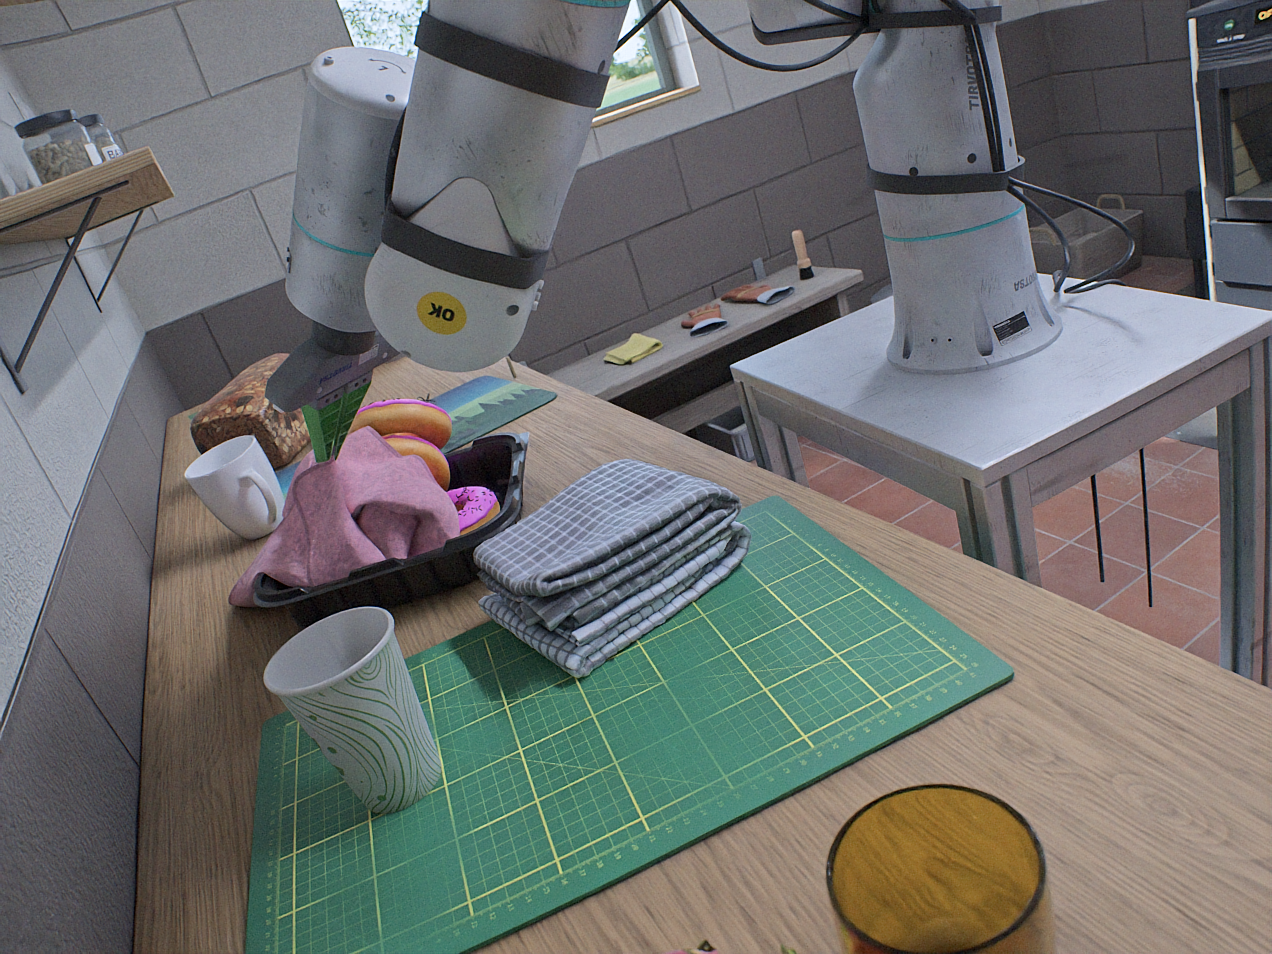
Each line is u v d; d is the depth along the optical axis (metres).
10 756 0.482
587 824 0.487
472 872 0.479
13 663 0.547
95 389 1.269
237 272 2.371
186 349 2.360
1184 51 2.949
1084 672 0.481
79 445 1.014
